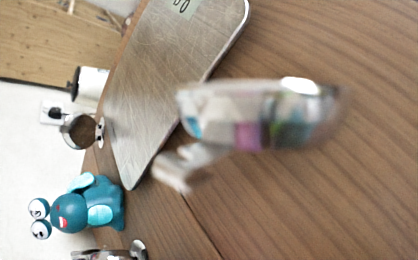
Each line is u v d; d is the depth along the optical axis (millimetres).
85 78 449
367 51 71
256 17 117
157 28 172
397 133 62
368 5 69
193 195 142
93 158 338
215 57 115
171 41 151
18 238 236
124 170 191
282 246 92
